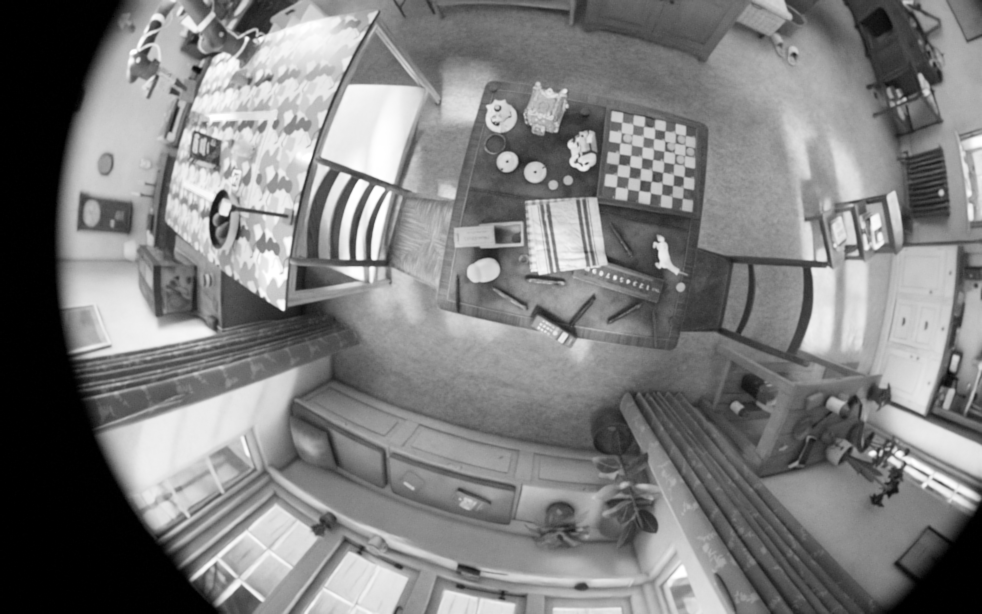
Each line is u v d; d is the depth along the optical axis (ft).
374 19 2.692
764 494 2.034
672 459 3.172
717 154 5.469
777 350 2.727
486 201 3.057
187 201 2.601
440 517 3.775
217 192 2.395
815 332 5.343
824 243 4.954
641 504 3.702
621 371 5.338
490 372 5.339
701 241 5.414
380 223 4.660
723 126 5.490
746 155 5.471
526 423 5.304
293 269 2.717
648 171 3.031
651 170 3.031
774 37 5.448
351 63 2.695
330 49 2.652
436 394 5.322
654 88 5.513
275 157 2.607
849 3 5.342
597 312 3.024
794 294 5.375
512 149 3.074
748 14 4.862
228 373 2.019
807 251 5.405
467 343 5.357
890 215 3.467
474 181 3.064
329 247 2.825
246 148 2.434
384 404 5.198
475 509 3.567
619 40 5.552
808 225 5.424
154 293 1.712
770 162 5.468
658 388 5.324
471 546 3.250
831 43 5.621
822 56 5.592
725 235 5.417
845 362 5.306
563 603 2.306
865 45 5.659
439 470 3.776
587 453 5.152
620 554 3.418
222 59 2.700
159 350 1.182
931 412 2.541
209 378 1.667
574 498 3.838
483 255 3.042
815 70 5.568
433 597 1.963
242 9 3.117
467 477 3.788
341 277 5.395
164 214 3.164
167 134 2.673
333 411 4.249
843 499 1.676
